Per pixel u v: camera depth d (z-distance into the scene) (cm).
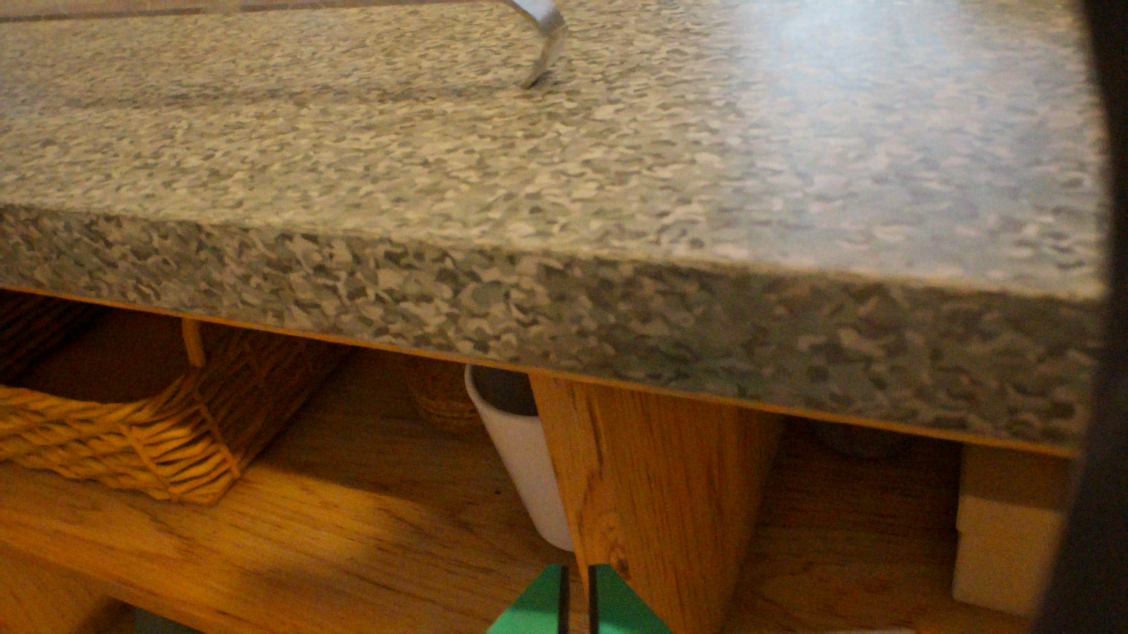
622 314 14.8
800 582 37.8
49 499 51.0
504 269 15.3
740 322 13.8
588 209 15.5
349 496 47.0
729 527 35.4
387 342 18.0
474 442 49.1
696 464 29.1
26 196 21.1
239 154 21.0
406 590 41.0
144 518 48.2
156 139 23.2
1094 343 11.5
